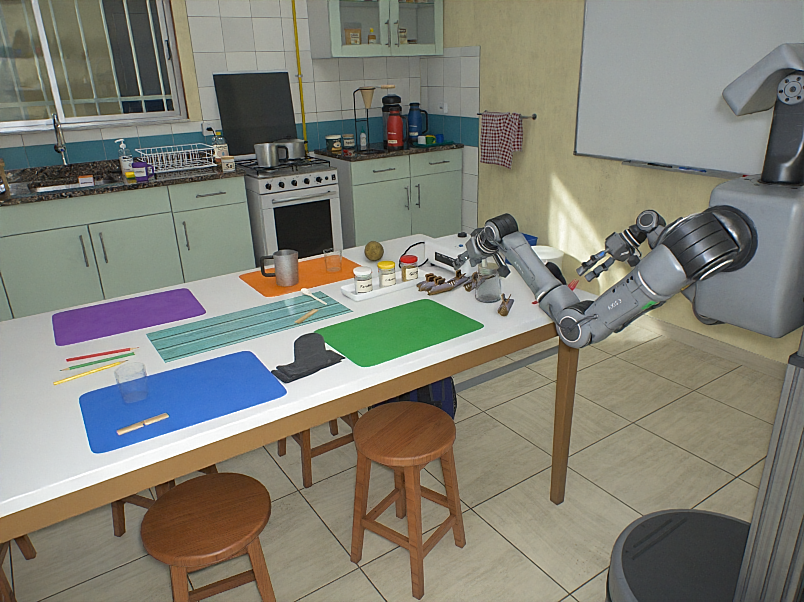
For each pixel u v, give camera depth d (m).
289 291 1.936
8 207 2.923
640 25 3.033
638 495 2.142
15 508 1.038
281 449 2.402
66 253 3.124
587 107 3.410
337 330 1.641
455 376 2.988
